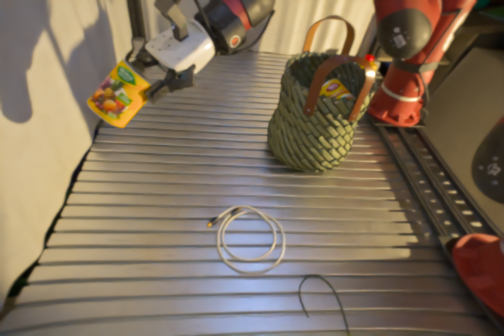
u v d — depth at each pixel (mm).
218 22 568
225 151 905
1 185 523
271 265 668
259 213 750
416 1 727
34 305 576
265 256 681
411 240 762
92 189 752
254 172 859
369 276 692
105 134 899
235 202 776
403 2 725
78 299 584
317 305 621
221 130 971
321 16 1309
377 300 644
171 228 702
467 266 689
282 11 1275
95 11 880
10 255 564
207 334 562
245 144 938
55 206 688
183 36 557
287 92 753
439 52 932
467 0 840
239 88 1158
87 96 844
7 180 541
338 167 916
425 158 996
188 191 783
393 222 808
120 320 570
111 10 1008
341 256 706
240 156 899
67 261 624
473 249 722
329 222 769
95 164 808
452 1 847
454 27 886
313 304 621
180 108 1024
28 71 589
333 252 710
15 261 579
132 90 527
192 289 612
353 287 657
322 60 854
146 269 629
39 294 578
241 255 676
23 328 549
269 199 797
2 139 527
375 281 673
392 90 1029
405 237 766
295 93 723
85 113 814
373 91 735
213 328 568
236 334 576
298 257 690
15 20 563
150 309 577
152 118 970
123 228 688
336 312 627
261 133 985
